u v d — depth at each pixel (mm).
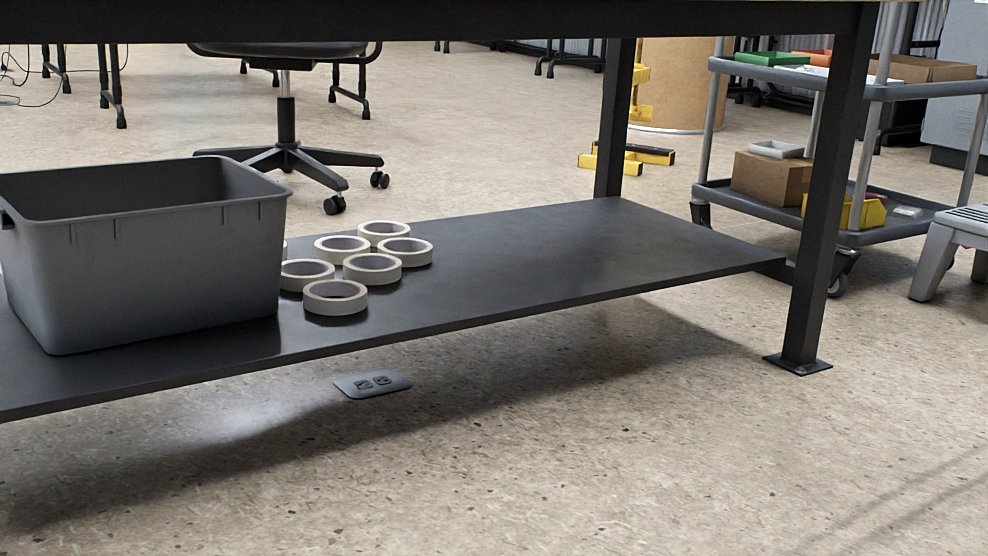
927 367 2049
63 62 4529
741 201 2595
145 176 1619
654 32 1521
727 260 1944
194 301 1447
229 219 1433
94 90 4654
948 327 2277
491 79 5764
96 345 1381
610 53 2329
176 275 1415
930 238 2386
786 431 1741
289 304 1594
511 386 1853
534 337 2086
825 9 1725
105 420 1648
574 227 2109
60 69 4536
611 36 1476
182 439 1601
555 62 5920
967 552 1420
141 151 3522
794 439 1714
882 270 2661
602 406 1794
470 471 1552
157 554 1312
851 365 2036
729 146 4205
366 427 1671
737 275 2555
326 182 2873
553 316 2207
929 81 2381
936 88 2324
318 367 1887
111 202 1595
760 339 2144
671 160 3766
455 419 1715
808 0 1620
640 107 3758
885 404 1869
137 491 1451
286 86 2965
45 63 4817
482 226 2079
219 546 1335
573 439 1670
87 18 1065
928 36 4523
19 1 1025
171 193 1651
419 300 1643
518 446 1637
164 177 1638
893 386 1949
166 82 4999
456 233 2020
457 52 6963
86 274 1336
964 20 3814
